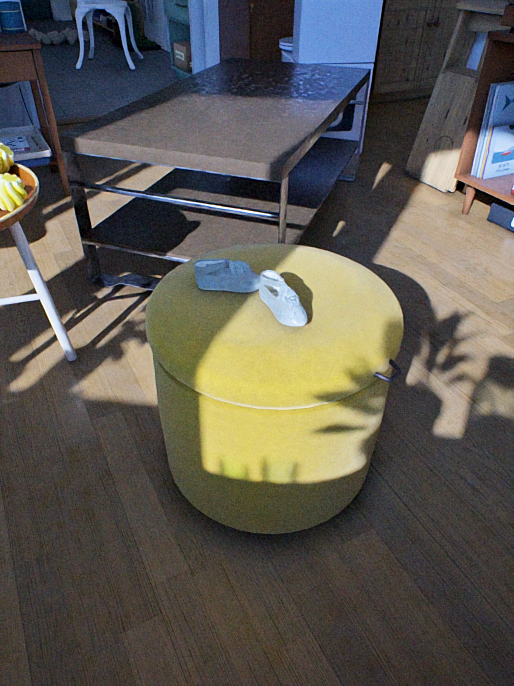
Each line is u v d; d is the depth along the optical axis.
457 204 2.115
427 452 1.089
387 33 3.100
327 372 0.698
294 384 0.685
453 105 2.126
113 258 1.721
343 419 0.757
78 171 1.418
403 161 2.516
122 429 1.127
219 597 0.843
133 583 0.860
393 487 1.018
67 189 2.109
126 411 1.169
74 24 6.141
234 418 0.731
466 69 2.138
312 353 0.712
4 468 1.040
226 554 0.902
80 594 0.844
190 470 0.868
